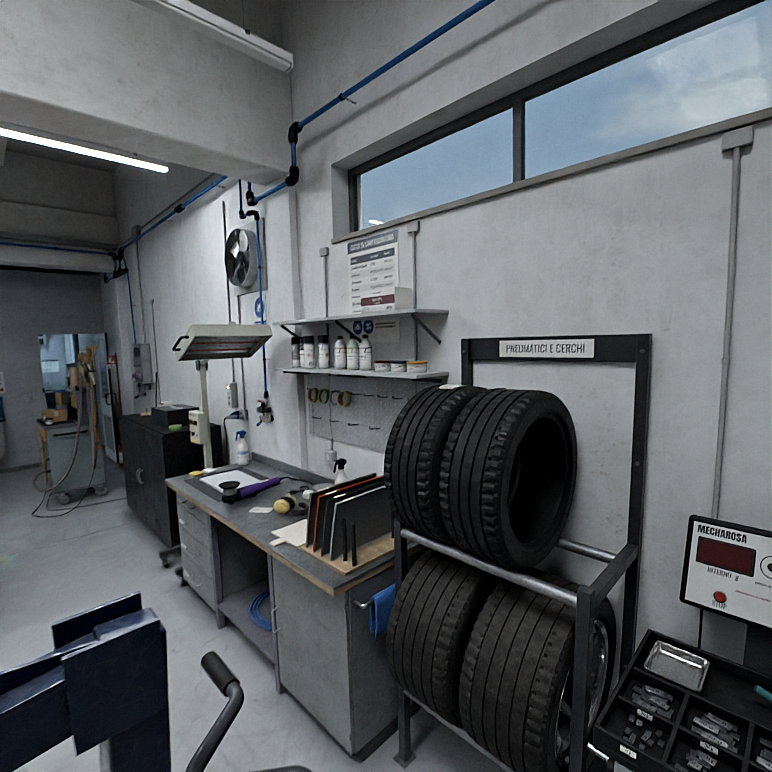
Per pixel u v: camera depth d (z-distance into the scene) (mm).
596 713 1524
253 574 2965
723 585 1166
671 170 1373
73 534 4226
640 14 1403
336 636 1782
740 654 1361
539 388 1778
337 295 2666
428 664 1485
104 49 2056
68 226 5639
